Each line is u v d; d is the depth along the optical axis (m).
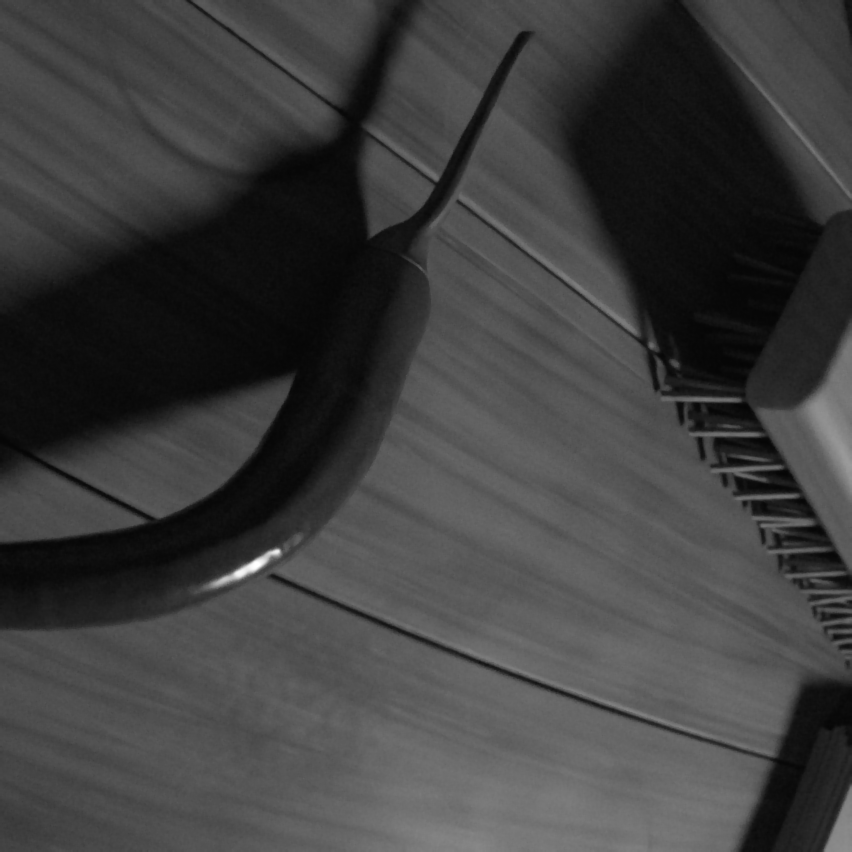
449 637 0.224
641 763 0.258
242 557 0.166
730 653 0.279
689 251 0.272
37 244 0.181
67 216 0.185
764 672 0.289
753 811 0.289
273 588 0.202
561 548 0.243
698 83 0.278
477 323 0.232
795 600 0.297
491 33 0.239
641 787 0.258
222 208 0.201
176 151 0.197
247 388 0.202
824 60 0.316
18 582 0.153
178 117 0.197
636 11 0.266
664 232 0.267
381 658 0.215
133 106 0.192
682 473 0.267
